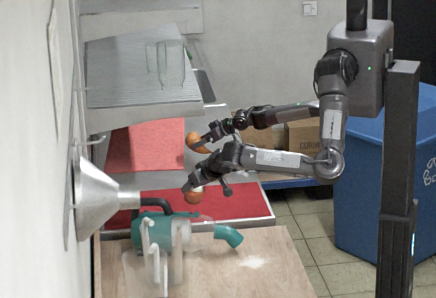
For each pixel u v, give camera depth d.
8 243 0.877
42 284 1.190
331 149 2.706
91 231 2.138
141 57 3.483
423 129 4.314
